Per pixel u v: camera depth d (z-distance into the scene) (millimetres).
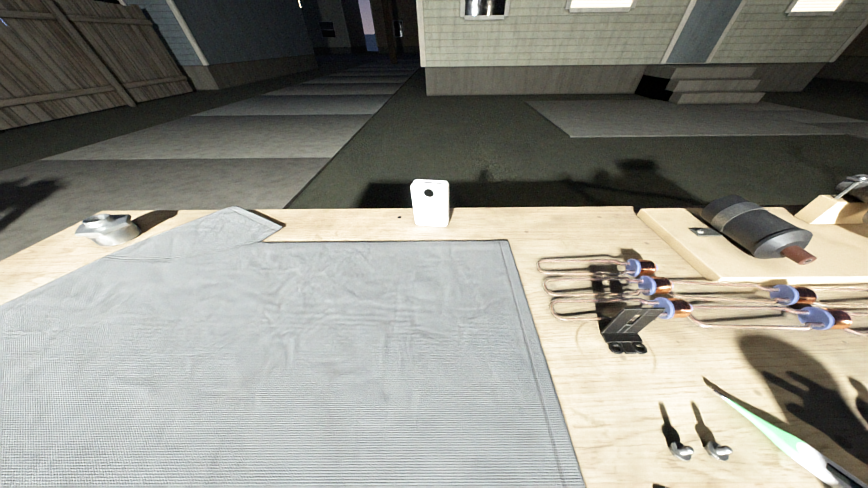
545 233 460
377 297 343
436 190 421
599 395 251
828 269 357
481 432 224
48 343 295
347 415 235
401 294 347
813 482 200
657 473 205
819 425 230
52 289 360
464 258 403
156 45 6125
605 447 219
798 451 207
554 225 480
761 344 290
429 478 201
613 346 290
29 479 203
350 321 314
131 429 228
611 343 290
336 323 312
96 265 398
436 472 204
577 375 266
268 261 402
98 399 248
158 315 324
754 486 199
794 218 458
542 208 529
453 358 277
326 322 314
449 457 211
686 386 256
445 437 222
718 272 355
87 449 217
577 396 250
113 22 5302
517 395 247
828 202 421
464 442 219
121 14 5477
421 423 230
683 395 250
